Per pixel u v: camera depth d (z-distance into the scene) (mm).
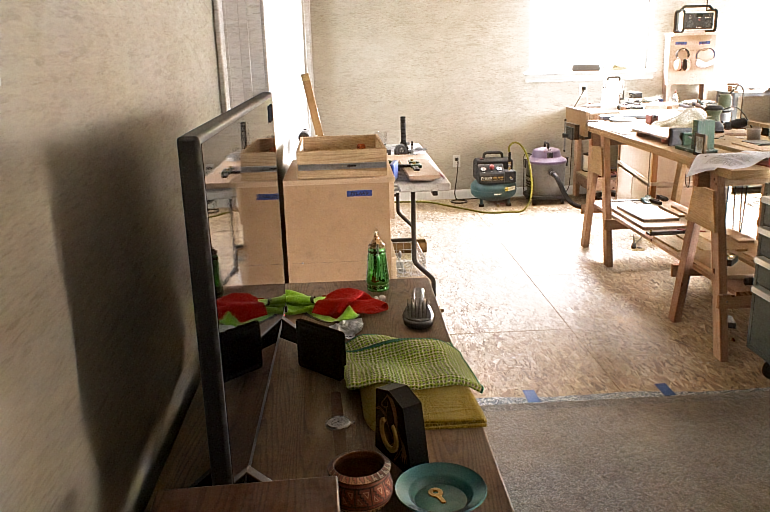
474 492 914
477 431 1090
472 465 1002
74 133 785
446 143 6667
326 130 6584
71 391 748
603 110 6251
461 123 6625
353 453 936
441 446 1052
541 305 3972
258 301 1065
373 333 1476
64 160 755
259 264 1094
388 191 2906
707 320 3690
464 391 1191
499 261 4798
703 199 3280
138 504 956
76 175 786
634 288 4198
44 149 706
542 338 3529
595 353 3341
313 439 1082
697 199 3337
